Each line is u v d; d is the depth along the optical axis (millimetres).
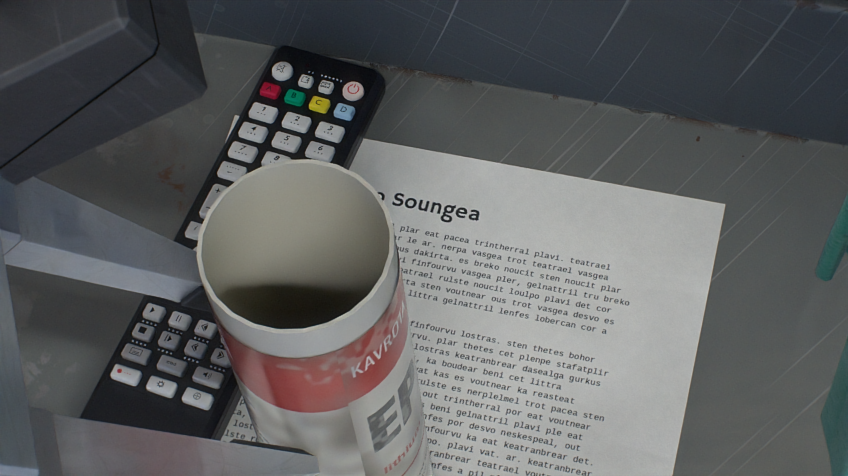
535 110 764
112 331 724
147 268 525
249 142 744
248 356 489
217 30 787
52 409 709
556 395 698
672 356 703
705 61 719
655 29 709
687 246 727
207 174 758
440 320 717
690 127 756
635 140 754
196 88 348
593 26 717
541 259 727
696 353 704
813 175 741
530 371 703
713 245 726
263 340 475
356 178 490
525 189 744
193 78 346
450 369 706
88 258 510
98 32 326
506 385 701
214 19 780
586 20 715
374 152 757
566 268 725
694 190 741
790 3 675
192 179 757
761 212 734
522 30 731
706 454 684
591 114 762
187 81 345
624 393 697
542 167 750
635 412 692
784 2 675
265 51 787
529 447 688
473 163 752
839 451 404
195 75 347
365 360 494
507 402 698
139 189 756
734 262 723
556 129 759
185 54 347
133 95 344
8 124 342
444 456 688
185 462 496
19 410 442
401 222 740
